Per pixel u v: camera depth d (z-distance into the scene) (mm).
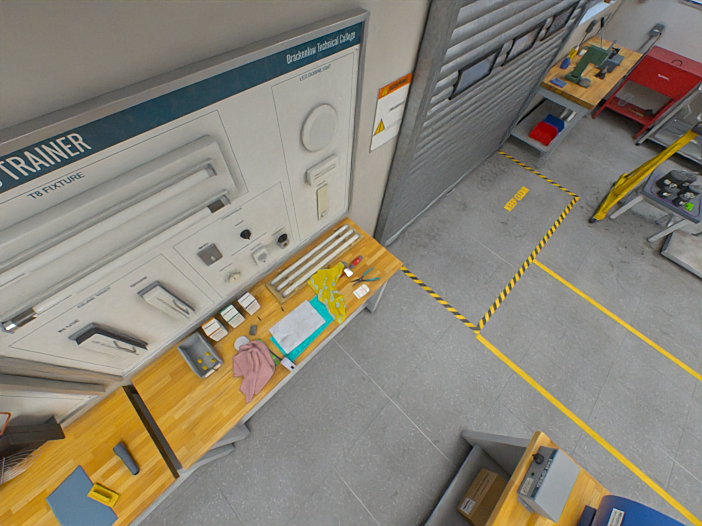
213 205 817
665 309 2620
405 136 1543
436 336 2352
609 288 2697
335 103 1010
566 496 1039
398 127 1512
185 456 1123
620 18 3694
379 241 2479
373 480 1838
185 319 1143
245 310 1442
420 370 2206
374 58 1043
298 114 919
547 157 3642
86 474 1072
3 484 1041
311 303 1480
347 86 997
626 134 4032
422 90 1302
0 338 693
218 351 1333
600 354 2362
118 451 1090
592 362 2323
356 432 1968
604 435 2054
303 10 735
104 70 535
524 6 1527
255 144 874
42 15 439
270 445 1898
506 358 2295
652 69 3462
